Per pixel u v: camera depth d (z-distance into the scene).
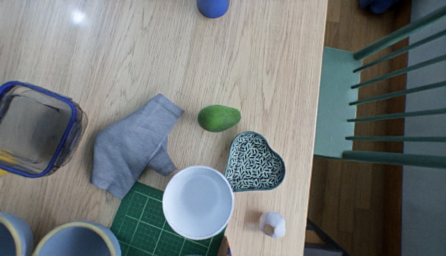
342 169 1.179
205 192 0.426
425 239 0.937
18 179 0.445
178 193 0.416
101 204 0.438
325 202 1.156
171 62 0.478
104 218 0.434
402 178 1.075
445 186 0.890
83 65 0.478
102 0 0.499
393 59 1.244
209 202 0.422
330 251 0.701
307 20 0.491
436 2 1.066
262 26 0.489
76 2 0.498
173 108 0.453
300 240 0.428
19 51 0.483
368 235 1.134
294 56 0.480
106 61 0.479
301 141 0.454
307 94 0.468
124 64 0.478
